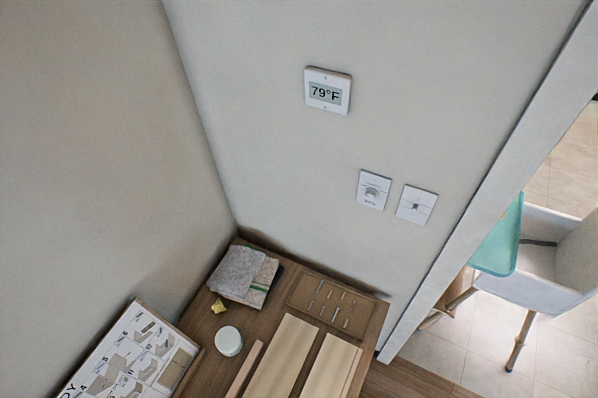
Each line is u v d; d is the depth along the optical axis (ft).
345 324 3.496
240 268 3.755
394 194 2.519
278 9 1.855
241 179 3.376
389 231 2.882
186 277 3.604
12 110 1.629
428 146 2.066
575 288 3.794
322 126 2.349
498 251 3.938
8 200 1.748
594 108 9.104
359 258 3.451
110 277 2.592
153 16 2.160
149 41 2.196
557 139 1.633
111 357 2.673
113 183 2.321
